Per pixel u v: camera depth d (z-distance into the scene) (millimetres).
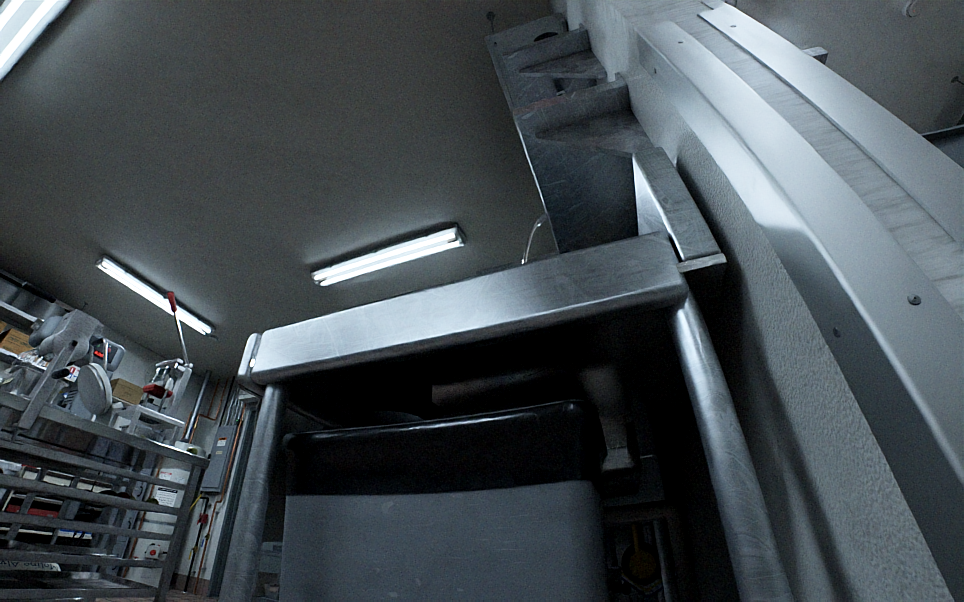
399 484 483
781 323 321
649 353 565
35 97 1571
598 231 1015
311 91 1745
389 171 2187
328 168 2141
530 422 456
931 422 158
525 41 1265
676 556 770
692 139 442
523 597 368
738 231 379
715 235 454
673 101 457
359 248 2710
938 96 1638
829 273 229
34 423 942
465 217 2507
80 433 1007
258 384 594
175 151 1940
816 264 242
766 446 397
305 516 505
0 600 906
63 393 2887
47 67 1464
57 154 1858
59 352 954
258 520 463
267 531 615
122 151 1897
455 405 712
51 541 1430
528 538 400
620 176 865
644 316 479
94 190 2101
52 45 1390
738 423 327
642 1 567
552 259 480
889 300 197
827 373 255
